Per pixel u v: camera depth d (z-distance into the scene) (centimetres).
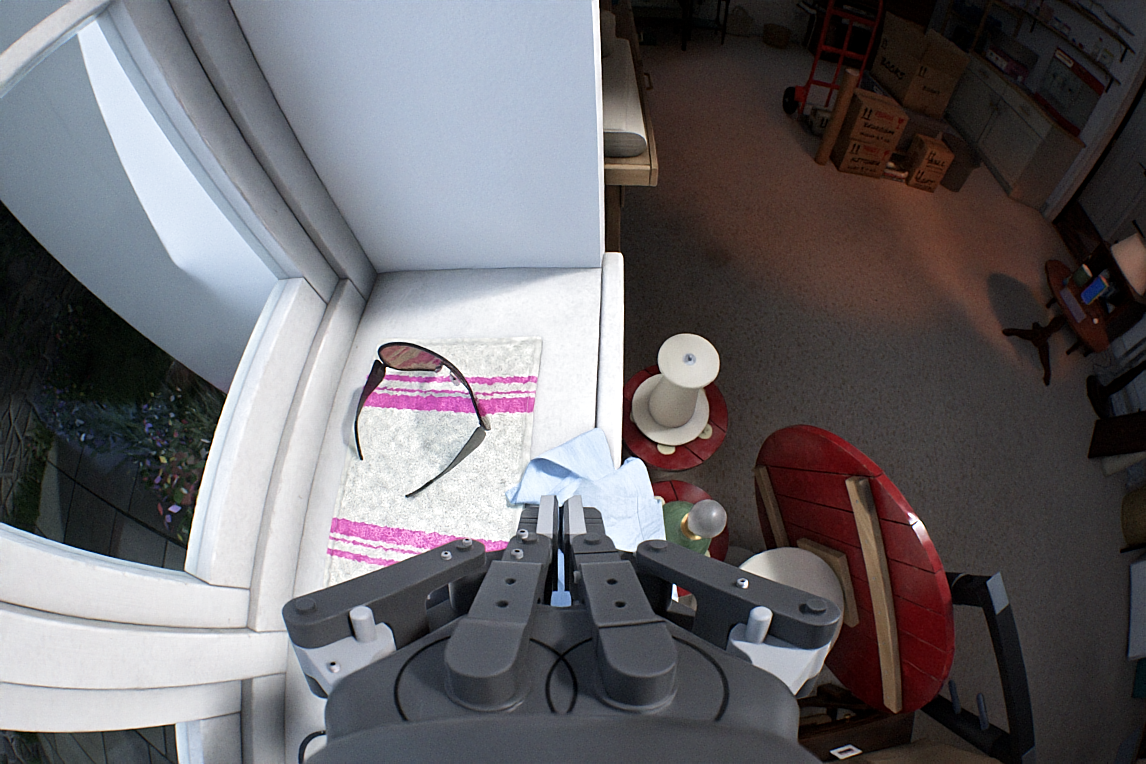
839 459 63.2
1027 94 135.2
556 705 5.4
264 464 33.9
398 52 26.1
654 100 230.4
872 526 54.1
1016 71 143.7
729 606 8.5
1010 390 123.5
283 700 27.9
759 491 105.0
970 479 110.0
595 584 8.4
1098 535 80.6
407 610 8.6
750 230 170.4
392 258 50.4
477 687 5.2
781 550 71.4
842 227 170.3
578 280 49.5
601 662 6.2
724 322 148.7
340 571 34.7
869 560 55.6
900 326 143.0
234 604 26.7
